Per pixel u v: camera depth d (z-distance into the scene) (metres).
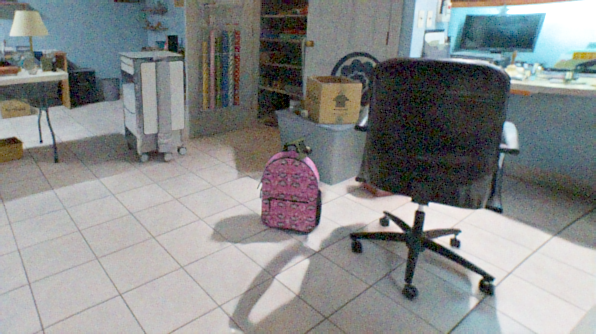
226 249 1.955
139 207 2.379
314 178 2.025
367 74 2.824
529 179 2.785
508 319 1.555
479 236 2.074
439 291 1.661
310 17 3.216
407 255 1.731
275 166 2.065
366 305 1.577
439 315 1.534
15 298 1.617
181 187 2.649
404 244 1.999
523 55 2.717
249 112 4.023
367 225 2.181
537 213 2.343
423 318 1.515
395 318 1.511
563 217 2.326
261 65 4.557
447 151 1.456
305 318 1.511
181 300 1.606
